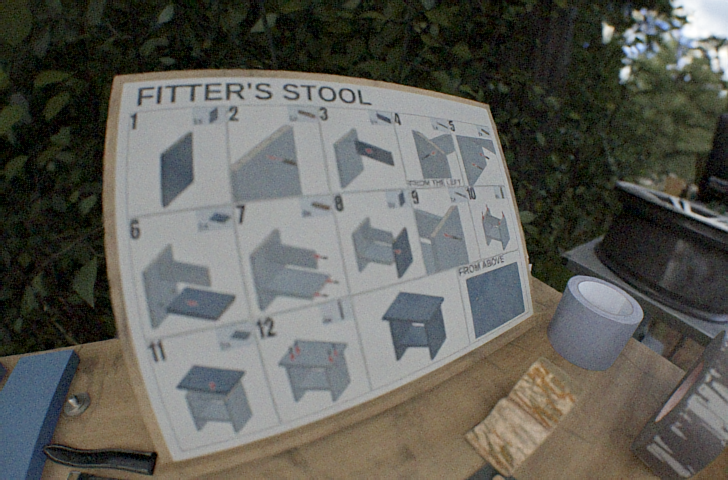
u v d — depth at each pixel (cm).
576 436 19.3
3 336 33.1
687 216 42.9
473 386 25.4
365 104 25.3
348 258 22.4
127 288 14.2
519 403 20.9
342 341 21.1
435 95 30.4
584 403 22.6
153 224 15.6
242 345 17.5
